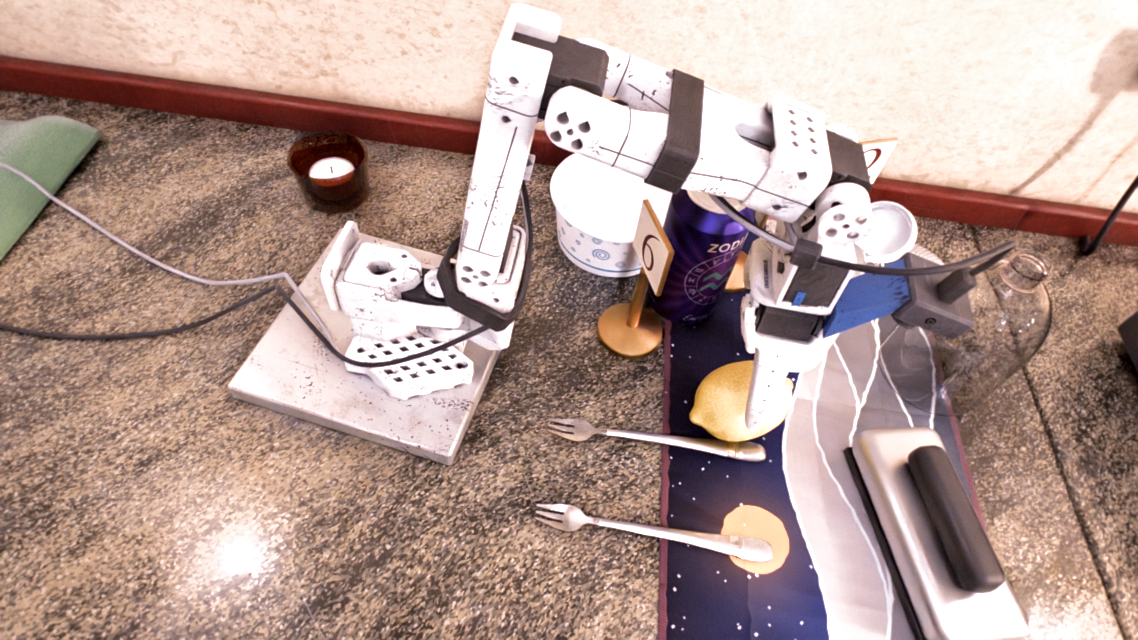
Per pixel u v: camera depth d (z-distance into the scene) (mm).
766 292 370
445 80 602
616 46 558
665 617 403
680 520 440
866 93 567
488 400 483
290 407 449
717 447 469
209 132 632
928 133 591
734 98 328
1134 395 536
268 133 638
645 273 470
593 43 314
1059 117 565
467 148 639
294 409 450
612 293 554
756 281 375
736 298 561
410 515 428
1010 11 502
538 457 460
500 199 332
